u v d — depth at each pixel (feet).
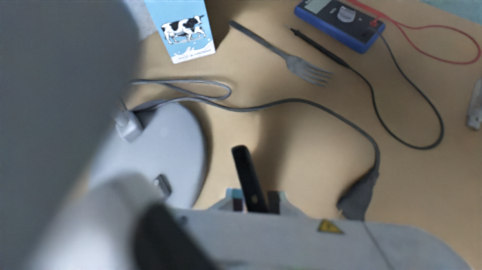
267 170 0.904
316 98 1.085
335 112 1.029
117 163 0.910
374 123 0.977
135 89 1.243
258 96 1.128
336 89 1.104
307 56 1.258
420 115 0.977
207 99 1.140
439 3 2.657
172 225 0.187
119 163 0.908
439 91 1.038
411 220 0.755
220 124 1.054
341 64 1.179
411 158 0.874
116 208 0.165
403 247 0.371
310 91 1.113
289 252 0.363
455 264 0.339
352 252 0.362
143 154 0.916
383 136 0.938
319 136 0.967
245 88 1.167
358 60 1.201
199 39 1.235
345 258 0.352
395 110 1.004
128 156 0.918
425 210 0.768
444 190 0.798
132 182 0.194
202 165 0.892
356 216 0.739
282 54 1.266
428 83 1.070
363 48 1.177
